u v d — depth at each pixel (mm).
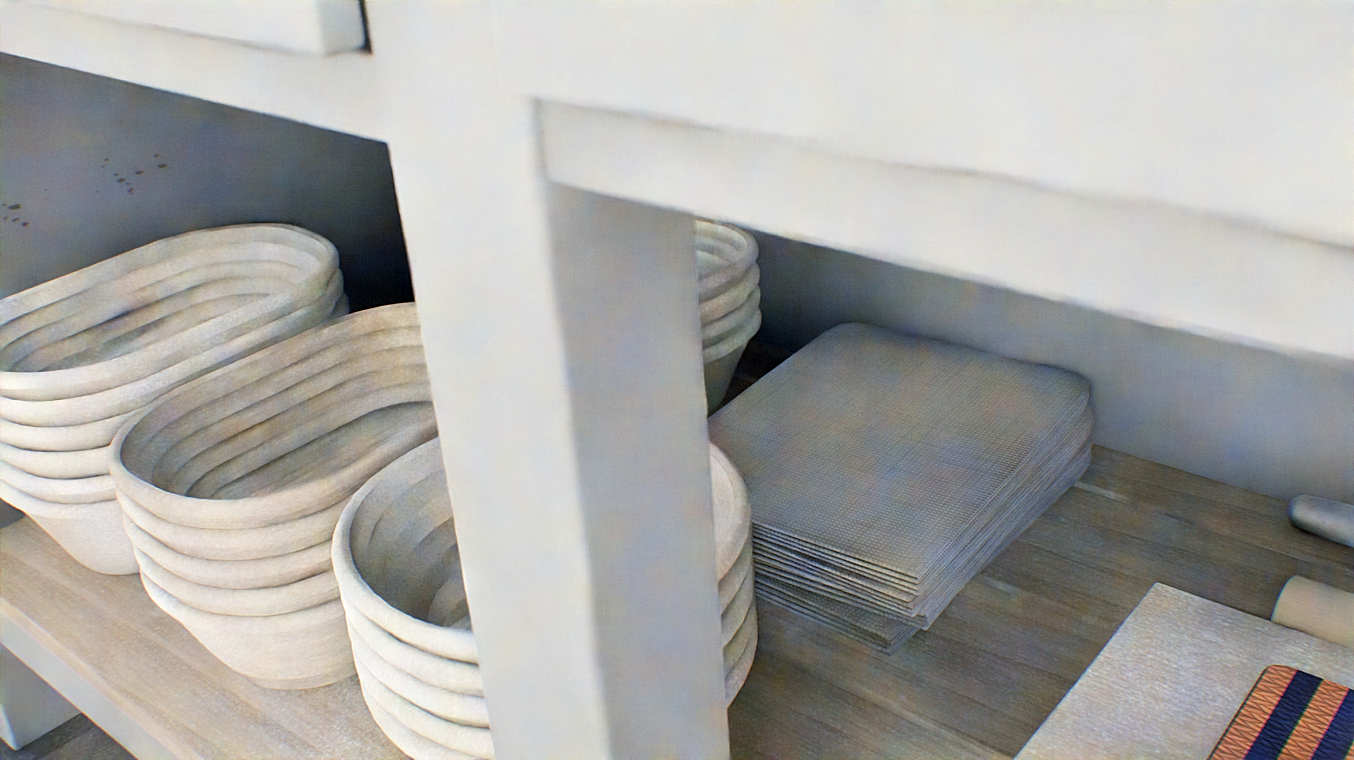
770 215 337
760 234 1204
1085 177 255
